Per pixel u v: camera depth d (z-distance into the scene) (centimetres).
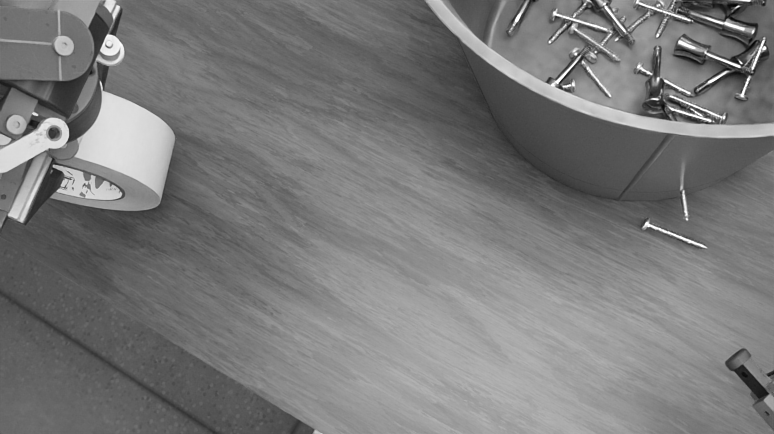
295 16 67.1
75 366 144.1
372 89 64.3
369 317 59.2
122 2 69.6
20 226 64.9
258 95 65.4
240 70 66.3
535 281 58.4
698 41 61.3
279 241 61.7
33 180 46.0
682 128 35.6
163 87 66.8
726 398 54.5
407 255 60.1
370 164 62.5
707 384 54.9
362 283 60.0
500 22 63.8
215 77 66.4
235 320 60.4
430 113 63.1
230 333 60.2
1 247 152.6
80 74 34.6
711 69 60.5
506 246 59.4
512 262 59.0
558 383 56.2
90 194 61.8
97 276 62.8
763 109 59.2
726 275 56.8
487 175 61.1
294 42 66.4
